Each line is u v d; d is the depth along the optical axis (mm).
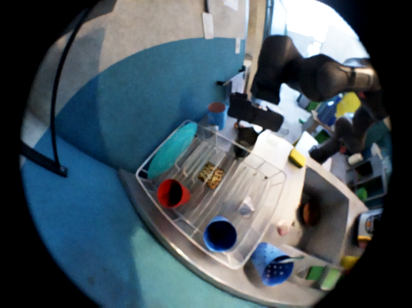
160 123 352
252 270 159
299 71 97
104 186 151
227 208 286
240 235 248
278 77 157
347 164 830
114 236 81
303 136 587
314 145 480
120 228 104
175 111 384
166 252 131
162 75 247
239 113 288
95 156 179
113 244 67
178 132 250
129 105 216
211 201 325
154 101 280
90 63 73
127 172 282
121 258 58
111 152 225
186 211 294
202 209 313
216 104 444
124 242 86
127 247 82
